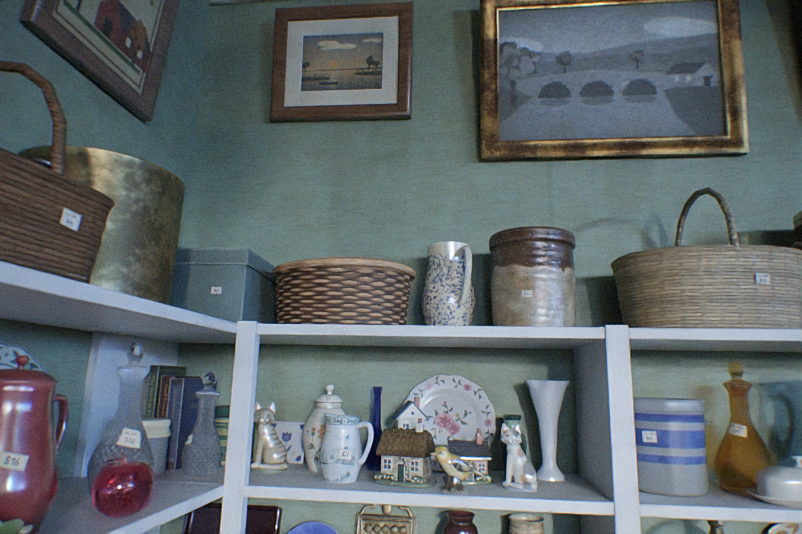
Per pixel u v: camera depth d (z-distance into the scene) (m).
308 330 0.986
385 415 1.220
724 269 0.948
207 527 1.196
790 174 1.227
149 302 0.722
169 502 0.798
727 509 0.847
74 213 0.597
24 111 0.873
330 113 1.362
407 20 1.365
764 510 0.840
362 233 1.316
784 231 1.202
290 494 0.929
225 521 0.927
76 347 0.990
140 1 1.125
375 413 1.223
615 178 1.272
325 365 1.259
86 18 0.983
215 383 1.249
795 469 0.877
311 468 1.108
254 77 1.443
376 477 0.985
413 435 0.999
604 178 1.275
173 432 1.089
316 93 1.385
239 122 1.420
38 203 0.554
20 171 0.532
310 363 1.264
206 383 1.206
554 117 1.295
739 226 1.216
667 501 0.885
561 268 1.044
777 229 1.205
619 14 1.303
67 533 0.628
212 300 1.047
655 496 0.924
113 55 1.063
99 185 0.727
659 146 1.250
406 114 1.340
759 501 0.898
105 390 1.041
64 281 0.569
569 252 1.072
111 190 0.734
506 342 1.057
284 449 1.100
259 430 1.100
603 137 1.277
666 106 1.267
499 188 1.300
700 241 1.219
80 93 1.001
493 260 1.112
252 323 0.995
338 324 1.030
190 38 1.403
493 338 0.971
